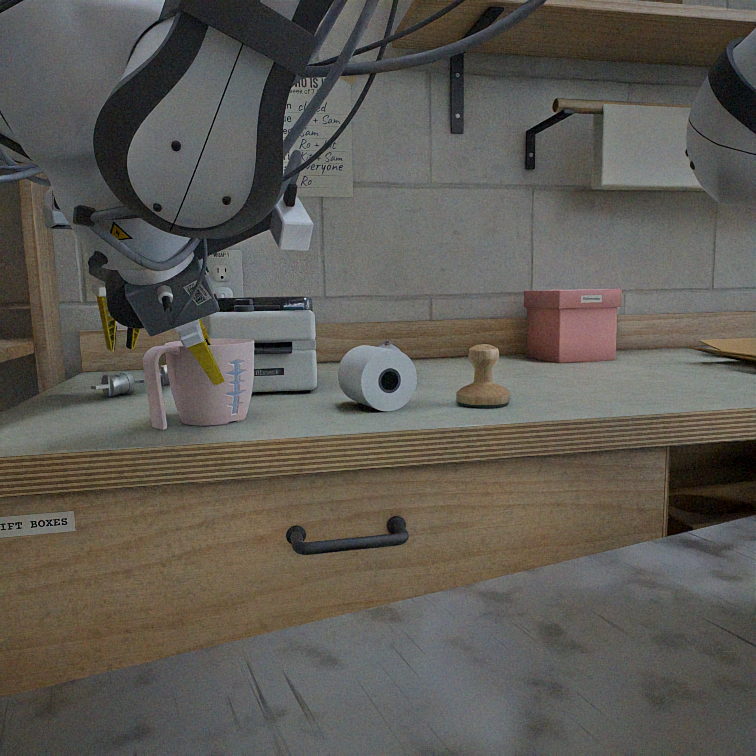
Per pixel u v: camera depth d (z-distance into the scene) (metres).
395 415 0.650
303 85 1.090
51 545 0.543
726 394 0.736
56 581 0.547
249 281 1.118
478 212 1.188
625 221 1.253
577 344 1.067
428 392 0.790
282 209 0.495
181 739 0.332
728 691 0.363
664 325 1.278
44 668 0.555
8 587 0.540
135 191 0.334
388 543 0.565
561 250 1.233
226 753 0.321
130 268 0.464
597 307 1.064
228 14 0.287
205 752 0.322
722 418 0.654
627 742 0.324
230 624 0.585
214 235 0.369
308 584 0.596
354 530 0.598
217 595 0.579
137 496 0.552
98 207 0.427
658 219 1.267
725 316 1.305
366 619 0.449
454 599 0.476
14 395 1.063
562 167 1.211
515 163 1.191
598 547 0.656
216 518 0.569
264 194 0.354
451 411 0.665
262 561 0.583
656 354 1.172
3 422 0.651
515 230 1.208
